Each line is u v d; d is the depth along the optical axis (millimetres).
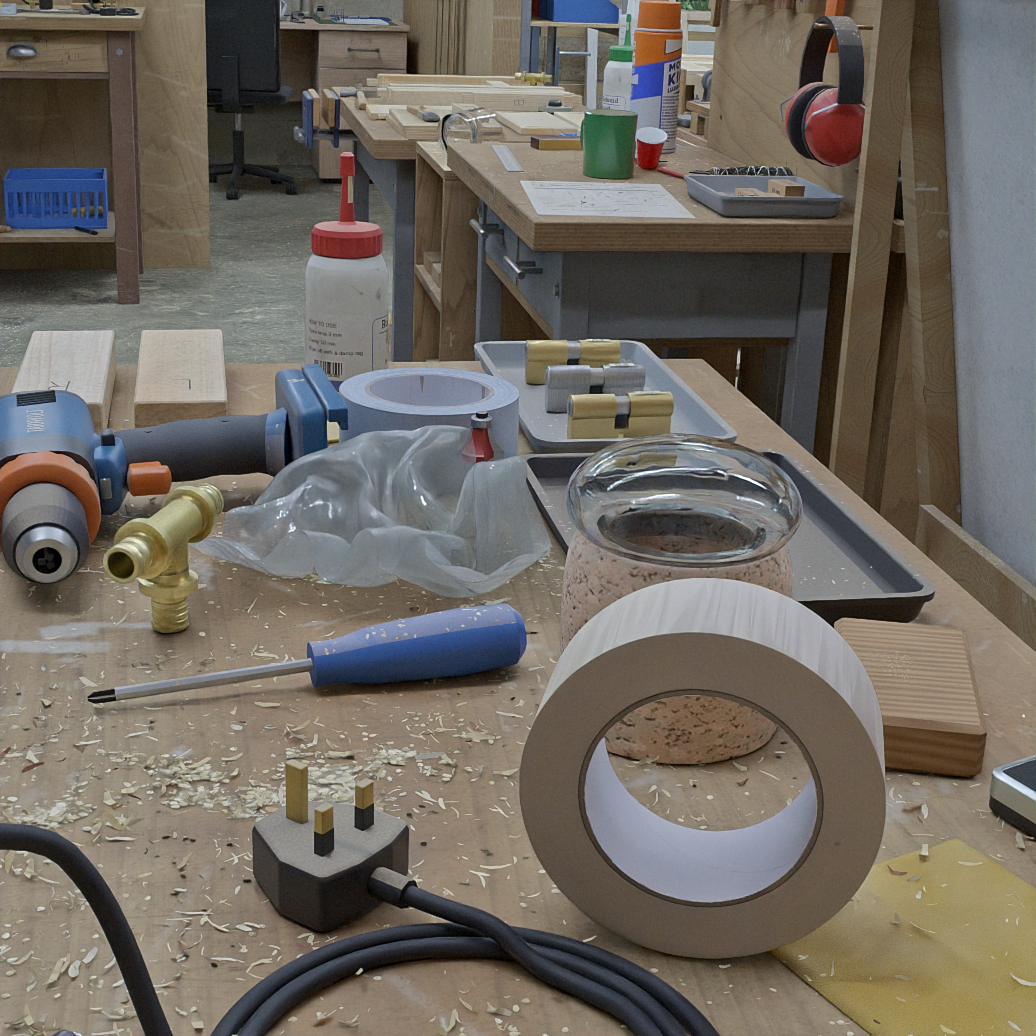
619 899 568
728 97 2817
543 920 592
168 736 713
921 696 719
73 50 5126
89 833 636
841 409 2183
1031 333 1975
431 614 773
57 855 442
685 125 3658
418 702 753
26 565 821
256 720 730
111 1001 538
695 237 2192
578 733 550
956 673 743
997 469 2148
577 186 2441
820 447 2661
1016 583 2008
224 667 780
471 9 6326
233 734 717
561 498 1017
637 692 541
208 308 5387
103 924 448
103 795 664
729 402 1248
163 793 665
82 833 636
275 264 6096
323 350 1208
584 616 704
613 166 2516
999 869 634
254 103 7371
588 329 2268
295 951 569
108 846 628
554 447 1064
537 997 549
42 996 539
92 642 801
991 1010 550
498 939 559
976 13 1950
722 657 532
